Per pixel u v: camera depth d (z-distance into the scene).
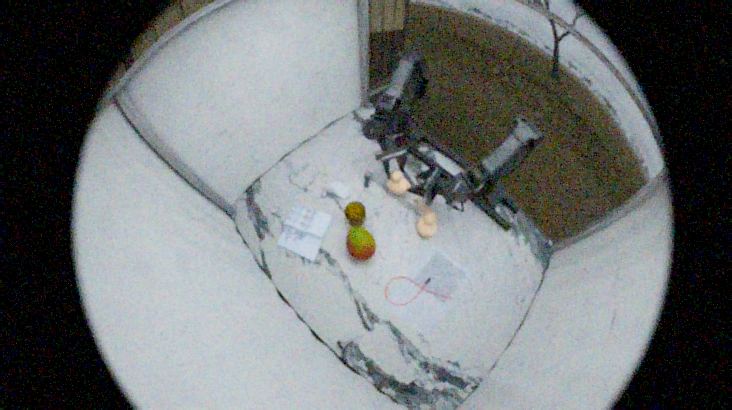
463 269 0.670
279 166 0.855
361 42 0.620
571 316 0.328
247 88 0.473
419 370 0.534
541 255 0.677
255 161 0.750
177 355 0.100
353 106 0.975
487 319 0.592
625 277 0.148
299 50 0.490
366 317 0.613
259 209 0.768
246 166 0.730
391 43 1.783
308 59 0.556
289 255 0.693
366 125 0.529
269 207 0.771
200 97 0.343
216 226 0.543
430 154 0.874
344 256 0.694
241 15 0.203
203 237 0.401
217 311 0.258
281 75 0.535
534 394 0.232
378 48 1.744
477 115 2.157
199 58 0.228
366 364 0.547
